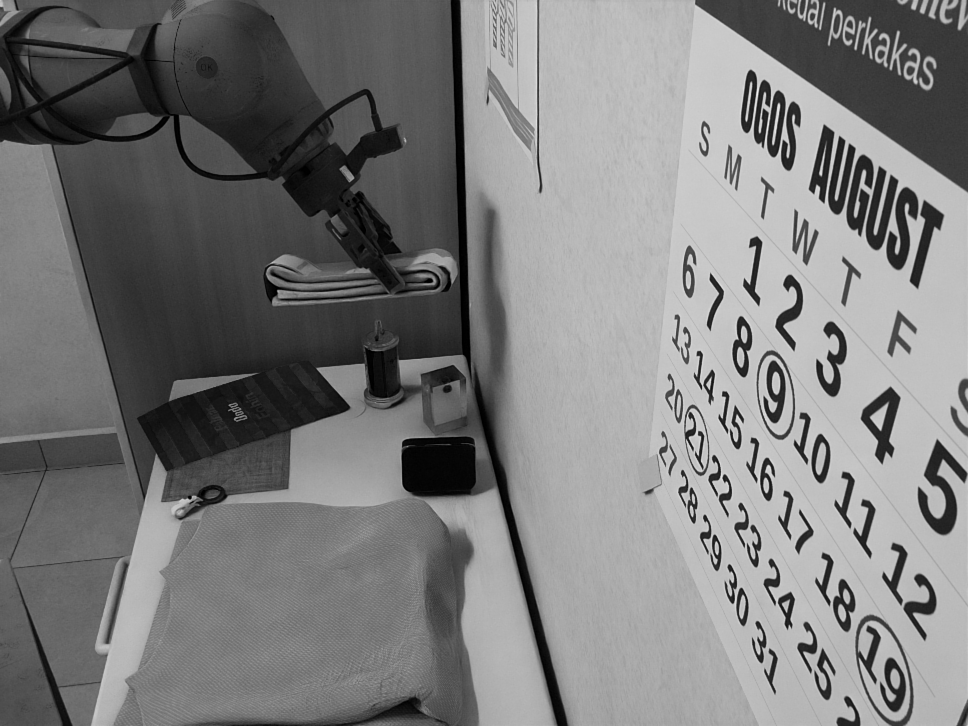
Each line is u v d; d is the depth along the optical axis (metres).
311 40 1.250
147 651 0.977
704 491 0.463
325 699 0.881
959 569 0.259
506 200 1.017
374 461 1.251
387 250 1.103
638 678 0.633
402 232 1.410
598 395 0.675
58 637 2.179
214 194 1.339
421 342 1.513
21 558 2.403
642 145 0.518
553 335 0.822
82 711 2.004
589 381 0.699
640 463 0.572
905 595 0.288
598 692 0.767
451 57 1.287
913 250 0.267
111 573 2.353
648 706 0.613
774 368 0.368
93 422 2.677
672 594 0.538
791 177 0.339
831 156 0.309
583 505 0.760
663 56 0.470
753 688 0.420
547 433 0.895
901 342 0.278
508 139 0.967
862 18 0.282
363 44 1.262
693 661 0.510
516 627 1.005
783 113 0.341
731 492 0.426
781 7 0.334
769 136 0.354
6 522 2.520
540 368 0.901
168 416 1.344
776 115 0.346
